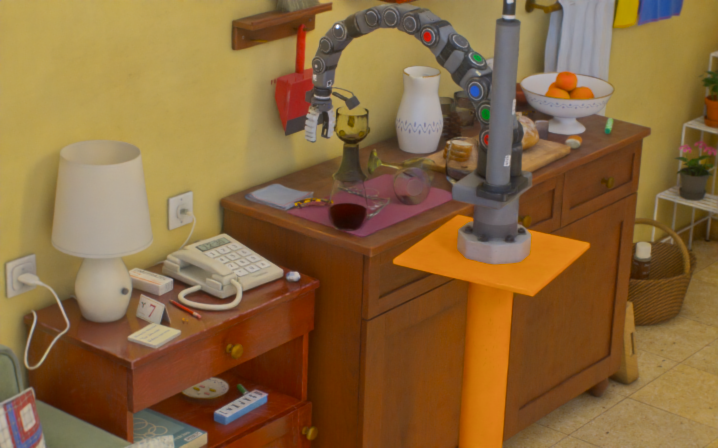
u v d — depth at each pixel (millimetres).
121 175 3618
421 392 4326
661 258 5943
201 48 4048
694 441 4961
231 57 4141
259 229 4183
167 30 3942
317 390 4204
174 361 3710
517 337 4629
